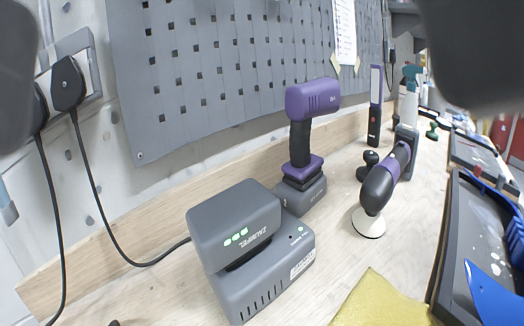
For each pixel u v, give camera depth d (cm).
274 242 24.6
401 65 83.4
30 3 9.5
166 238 32.5
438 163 41.1
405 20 56.9
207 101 30.7
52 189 16.7
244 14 28.5
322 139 48.6
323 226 32.0
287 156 43.1
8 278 15.8
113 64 20.2
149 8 20.2
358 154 51.2
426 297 16.9
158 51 23.5
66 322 20.6
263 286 21.1
